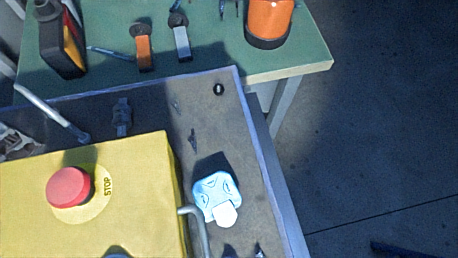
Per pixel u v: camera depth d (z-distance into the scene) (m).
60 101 0.431
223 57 0.665
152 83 0.453
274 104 0.957
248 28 0.663
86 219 0.251
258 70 0.649
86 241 0.243
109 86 0.623
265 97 0.951
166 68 0.648
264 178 0.383
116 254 0.234
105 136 0.405
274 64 0.658
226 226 0.320
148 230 0.248
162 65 0.652
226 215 0.326
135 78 0.634
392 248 1.089
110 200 0.259
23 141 0.357
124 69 0.645
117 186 0.265
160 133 0.291
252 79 0.659
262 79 0.670
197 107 0.430
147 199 0.260
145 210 0.255
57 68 0.581
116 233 0.246
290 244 0.375
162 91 0.442
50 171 0.271
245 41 0.690
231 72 0.461
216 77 0.456
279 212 0.363
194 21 0.718
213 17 0.726
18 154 0.388
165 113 0.424
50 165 0.274
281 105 0.924
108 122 0.416
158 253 0.239
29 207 0.255
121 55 0.650
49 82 0.625
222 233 0.347
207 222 0.353
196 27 0.709
